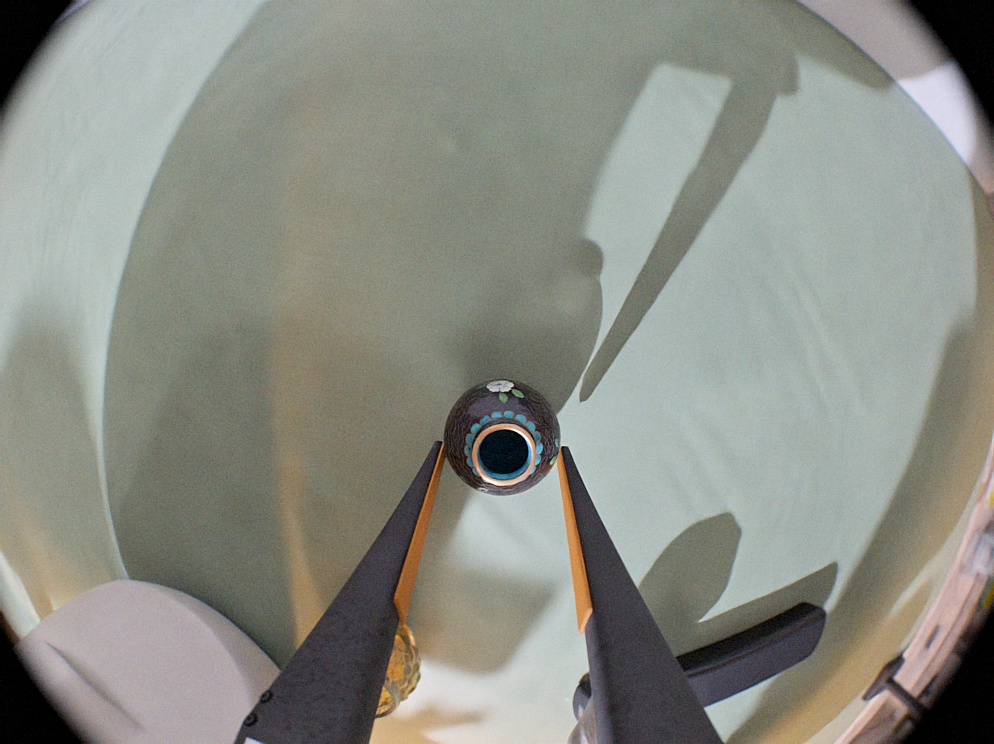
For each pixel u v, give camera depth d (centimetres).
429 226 16.0
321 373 16.4
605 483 16.8
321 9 15.0
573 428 16.7
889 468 17.1
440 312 16.3
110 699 5.9
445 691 17.7
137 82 14.9
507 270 16.2
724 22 15.1
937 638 30.4
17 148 14.4
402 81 15.5
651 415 16.6
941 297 16.3
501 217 16.0
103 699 5.5
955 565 22.3
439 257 16.1
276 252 16.0
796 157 15.8
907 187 15.8
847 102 15.4
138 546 17.1
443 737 18.1
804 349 16.5
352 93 15.5
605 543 9.7
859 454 17.0
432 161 15.8
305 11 15.0
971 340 16.6
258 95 15.4
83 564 17.3
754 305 16.4
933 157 15.5
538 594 17.2
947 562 18.3
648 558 17.1
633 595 7.8
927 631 23.1
